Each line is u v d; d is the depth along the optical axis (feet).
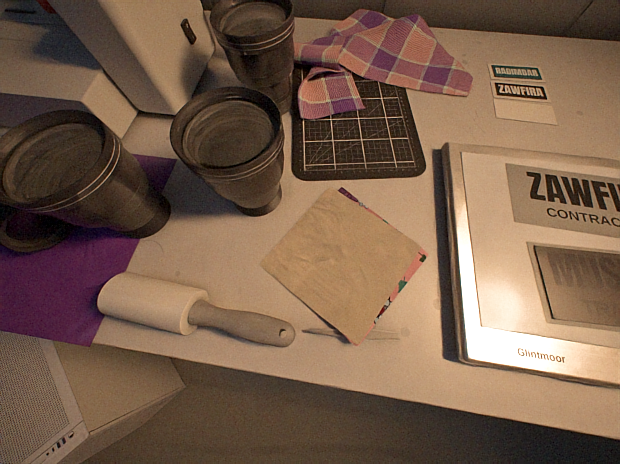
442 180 1.159
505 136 1.264
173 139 0.717
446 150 1.152
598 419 0.785
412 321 0.909
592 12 1.510
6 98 1.088
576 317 0.834
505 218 0.996
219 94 0.803
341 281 0.965
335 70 1.413
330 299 0.937
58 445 1.885
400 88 1.404
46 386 2.012
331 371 0.847
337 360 0.861
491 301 0.866
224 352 0.875
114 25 0.892
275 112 0.768
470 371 0.842
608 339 0.813
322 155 1.216
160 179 1.175
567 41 1.578
